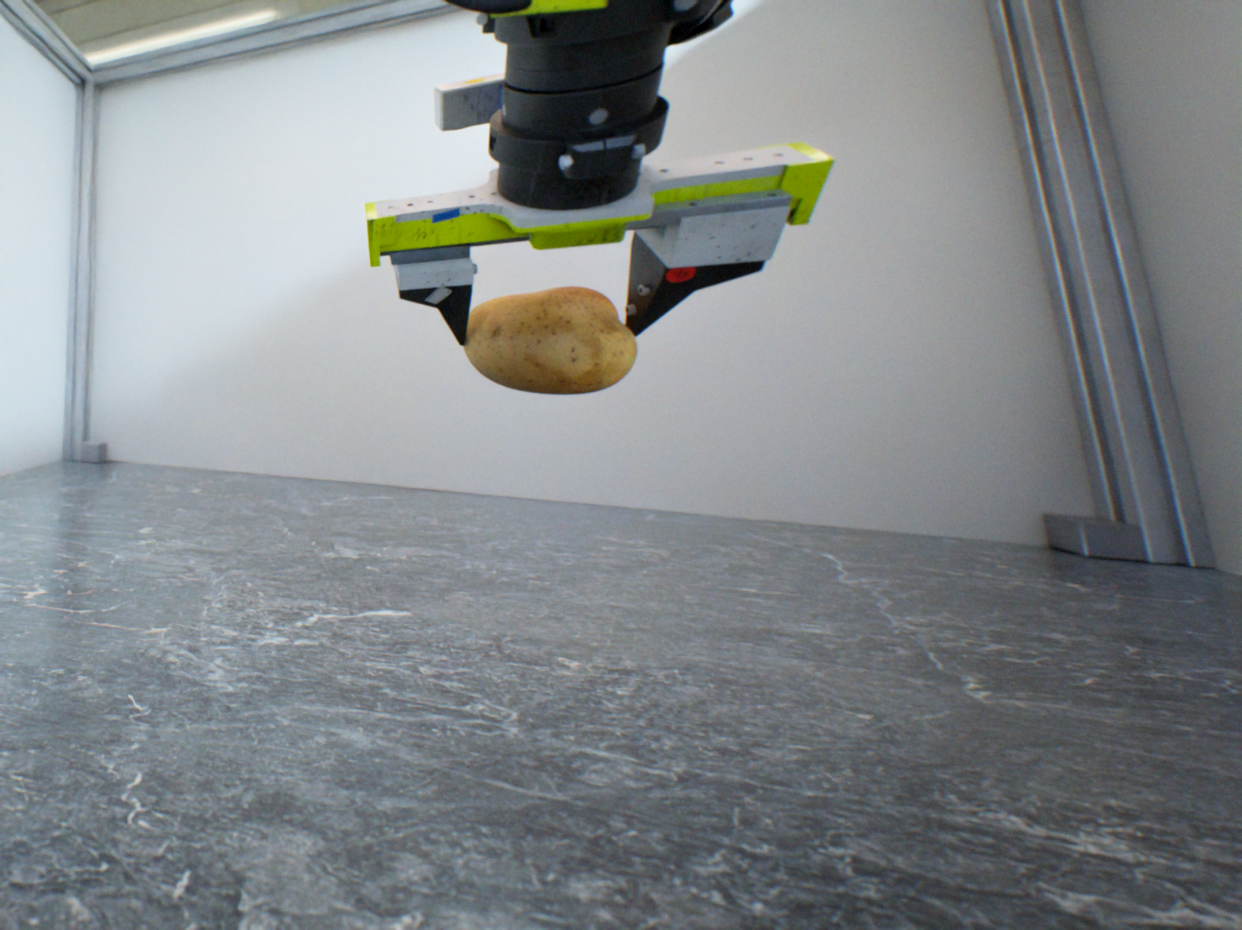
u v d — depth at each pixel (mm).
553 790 233
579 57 216
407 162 918
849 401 673
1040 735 275
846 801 230
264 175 1017
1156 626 402
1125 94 581
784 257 715
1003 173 647
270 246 994
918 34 692
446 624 387
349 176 954
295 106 1010
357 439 893
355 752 255
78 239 1126
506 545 571
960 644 370
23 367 959
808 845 208
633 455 749
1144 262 573
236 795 228
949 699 305
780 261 716
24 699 292
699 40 781
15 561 500
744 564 523
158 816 216
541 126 238
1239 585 489
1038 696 310
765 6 756
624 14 199
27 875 190
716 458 715
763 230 241
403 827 213
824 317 692
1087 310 588
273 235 995
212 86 1085
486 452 818
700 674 327
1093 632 391
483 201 277
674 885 190
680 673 328
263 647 351
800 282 705
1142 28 567
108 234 1137
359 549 550
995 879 195
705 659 345
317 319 943
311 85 1003
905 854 204
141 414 1053
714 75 769
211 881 189
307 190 980
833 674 329
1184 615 423
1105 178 591
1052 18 627
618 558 535
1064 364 610
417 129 919
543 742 264
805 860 201
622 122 225
